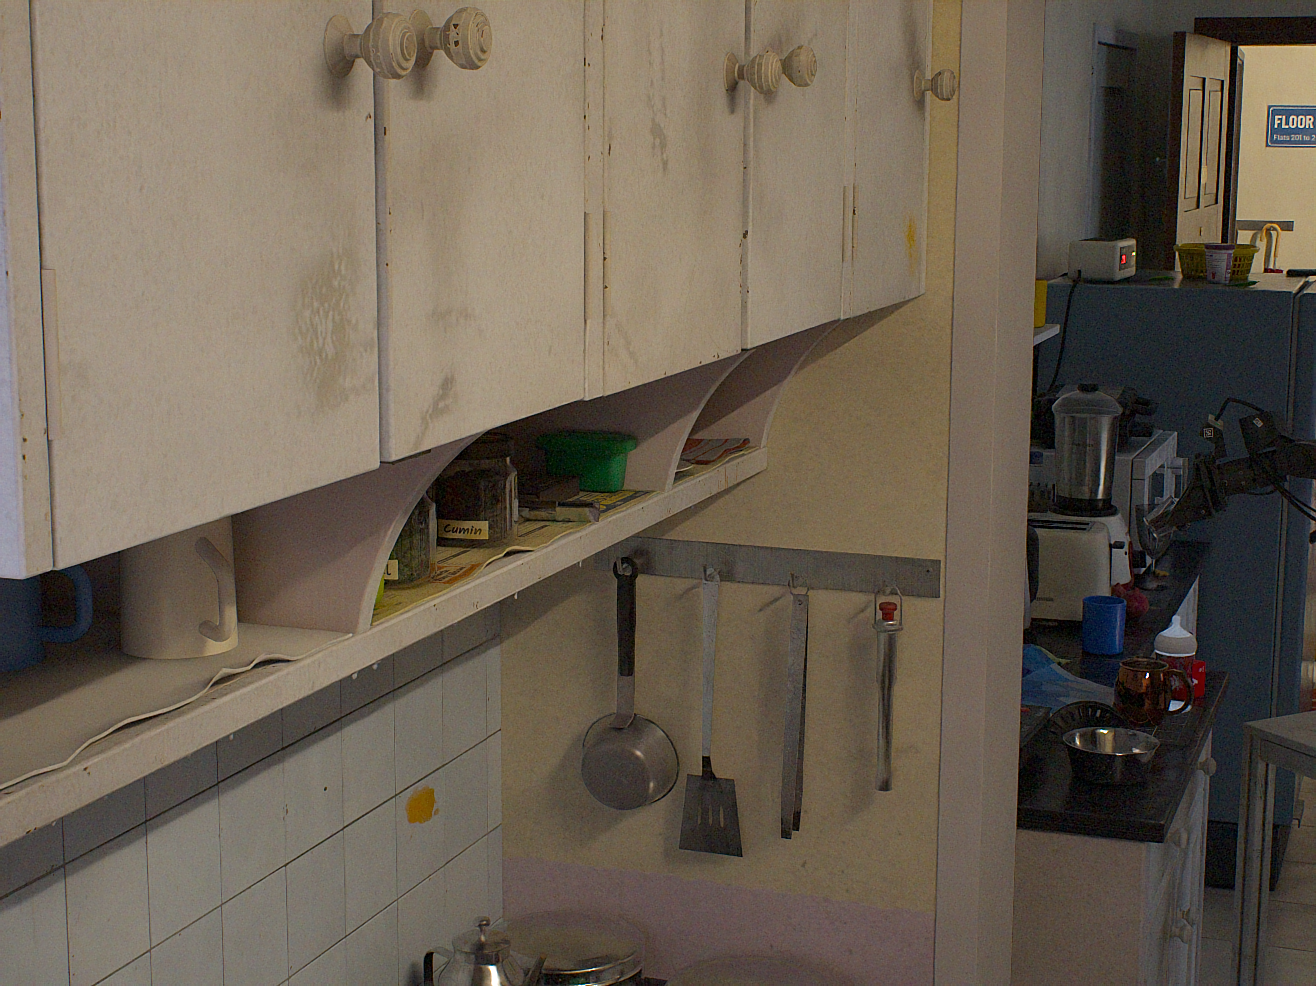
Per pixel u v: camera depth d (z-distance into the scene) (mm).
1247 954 3588
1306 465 3531
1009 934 2426
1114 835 3026
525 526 1781
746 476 2178
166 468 896
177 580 1335
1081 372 5109
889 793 2259
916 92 2061
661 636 2320
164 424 892
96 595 1481
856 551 2229
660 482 1959
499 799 2410
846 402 2208
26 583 1315
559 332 1278
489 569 1620
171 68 880
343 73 1009
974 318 2147
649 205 1409
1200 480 3604
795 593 2259
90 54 828
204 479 924
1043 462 4612
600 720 2332
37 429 812
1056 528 4192
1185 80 6092
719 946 2354
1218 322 4982
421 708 2208
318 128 996
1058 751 3340
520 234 1213
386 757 2141
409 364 1088
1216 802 5160
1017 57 2149
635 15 1363
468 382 1158
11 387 798
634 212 1384
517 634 2379
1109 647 3932
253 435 959
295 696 1340
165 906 1779
